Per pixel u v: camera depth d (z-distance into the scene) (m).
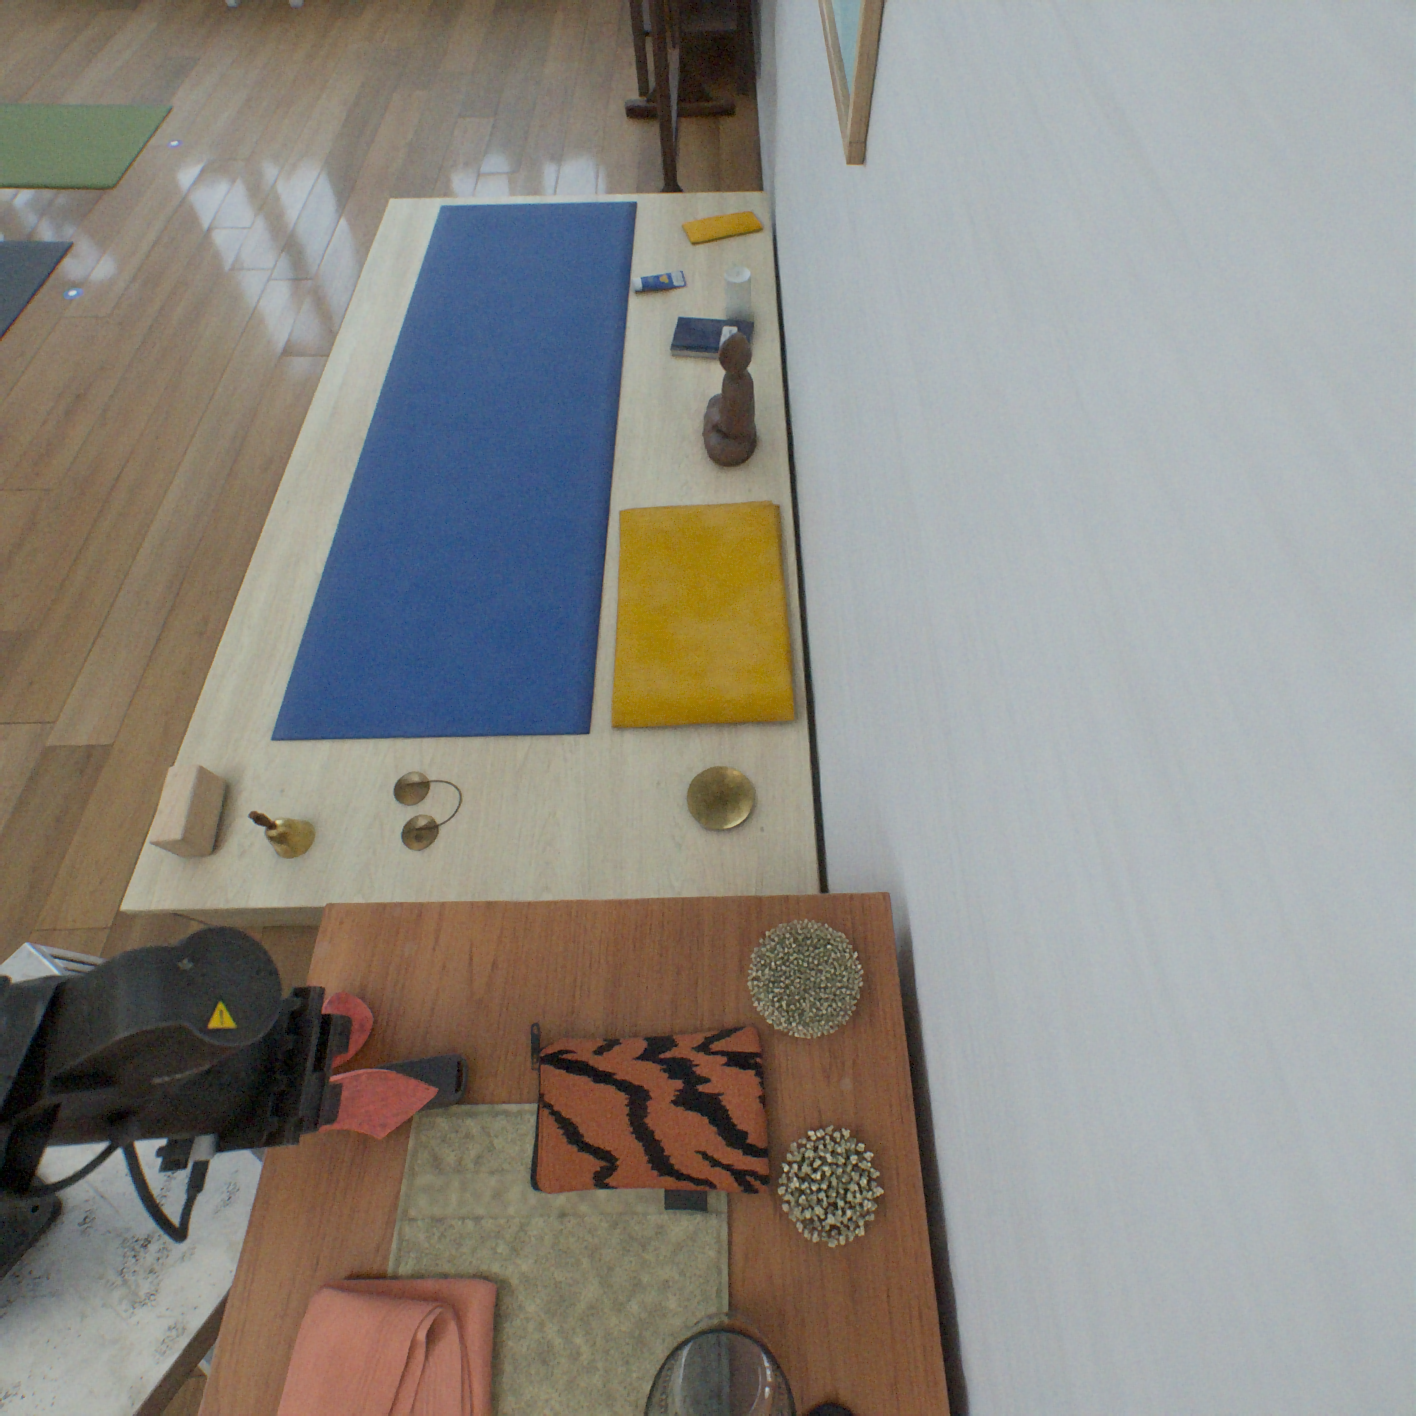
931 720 0.581
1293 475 0.198
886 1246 0.541
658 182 2.728
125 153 2.824
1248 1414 0.225
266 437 2.084
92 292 2.411
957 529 0.501
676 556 1.598
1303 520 0.194
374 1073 0.525
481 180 2.739
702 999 0.625
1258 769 0.214
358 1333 0.489
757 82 3.007
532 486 1.711
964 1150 0.510
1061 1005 0.350
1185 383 0.244
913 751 0.643
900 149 0.633
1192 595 0.243
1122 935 0.293
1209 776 0.236
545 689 1.452
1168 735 0.259
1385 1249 0.175
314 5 3.484
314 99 3.044
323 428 1.815
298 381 2.199
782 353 2.116
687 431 1.803
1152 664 0.268
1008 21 0.388
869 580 0.835
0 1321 0.580
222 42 3.293
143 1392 0.560
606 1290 0.526
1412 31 0.162
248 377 2.210
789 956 0.615
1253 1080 0.218
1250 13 0.211
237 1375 0.508
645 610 1.527
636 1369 0.505
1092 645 0.314
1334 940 0.187
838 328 1.021
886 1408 0.498
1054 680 0.353
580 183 2.726
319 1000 0.428
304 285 2.431
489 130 2.921
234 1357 0.512
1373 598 0.174
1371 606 0.174
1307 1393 0.201
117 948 1.412
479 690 1.451
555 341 1.964
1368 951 0.177
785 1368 0.508
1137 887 0.281
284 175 2.760
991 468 0.431
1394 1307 0.173
